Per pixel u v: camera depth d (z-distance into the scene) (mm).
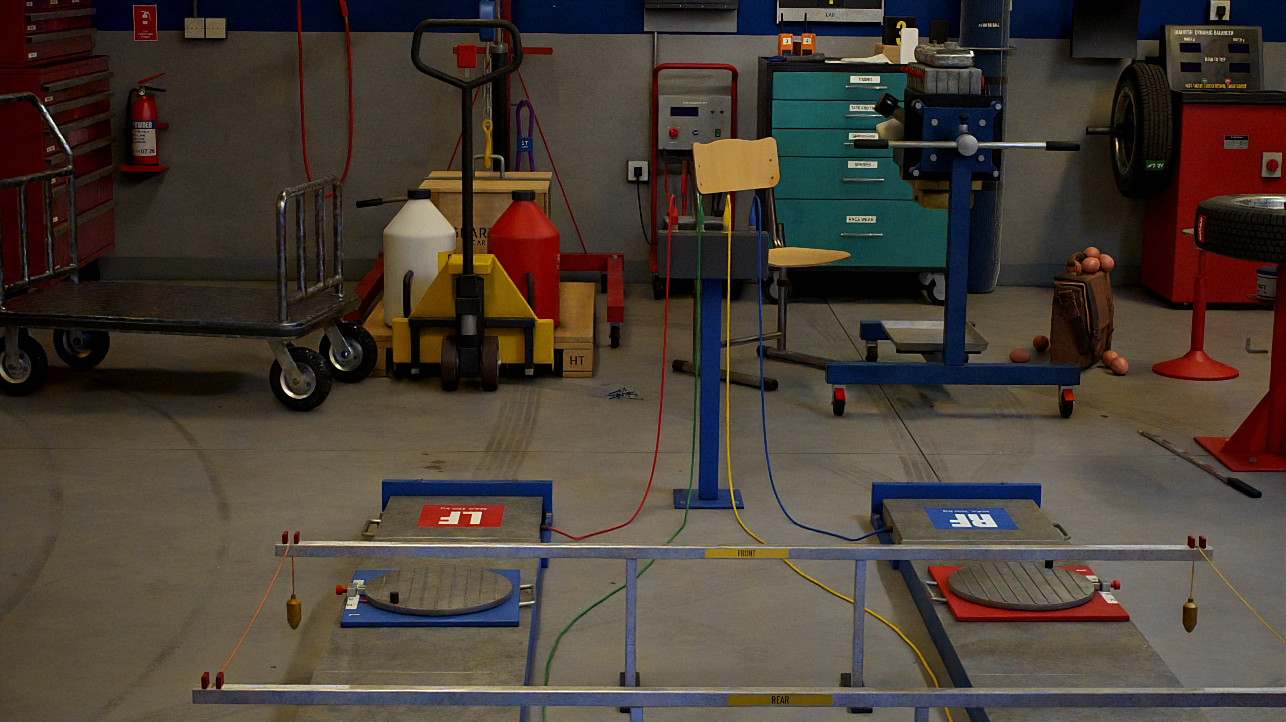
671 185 9065
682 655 4251
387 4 8897
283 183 9037
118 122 8975
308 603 4566
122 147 8996
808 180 8473
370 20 8909
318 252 6720
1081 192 9098
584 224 9092
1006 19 8741
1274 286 6013
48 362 7236
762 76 8625
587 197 9069
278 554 3942
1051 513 5377
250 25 8905
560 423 6366
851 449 6064
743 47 8956
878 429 6327
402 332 6940
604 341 7741
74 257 7082
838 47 8962
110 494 5470
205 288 7033
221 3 8885
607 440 6147
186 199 9043
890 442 6157
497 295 6921
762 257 5269
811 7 8907
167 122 8978
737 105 9003
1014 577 4461
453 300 6922
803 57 8464
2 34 7719
